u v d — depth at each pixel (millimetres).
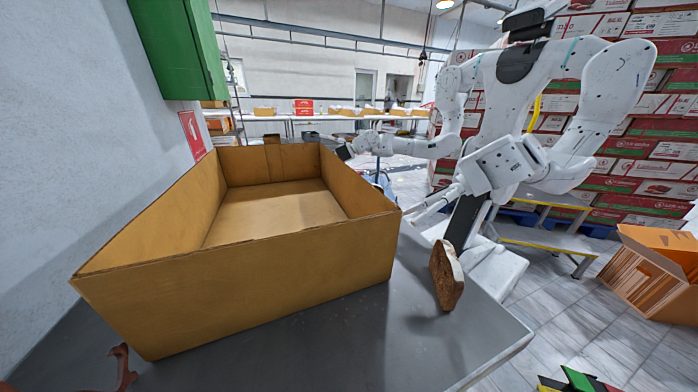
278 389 224
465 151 832
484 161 395
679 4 1151
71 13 392
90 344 258
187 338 247
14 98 282
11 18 292
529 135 403
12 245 256
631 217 1681
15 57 290
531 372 887
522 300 1221
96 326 279
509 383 850
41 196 296
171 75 670
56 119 335
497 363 254
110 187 421
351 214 524
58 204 318
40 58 324
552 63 543
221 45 4993
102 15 472
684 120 1356
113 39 496
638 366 910
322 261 278
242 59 5357
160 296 208
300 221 534
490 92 687
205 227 470
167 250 313
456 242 915
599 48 474
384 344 269
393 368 244
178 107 798
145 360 237
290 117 3858
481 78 707
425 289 351
